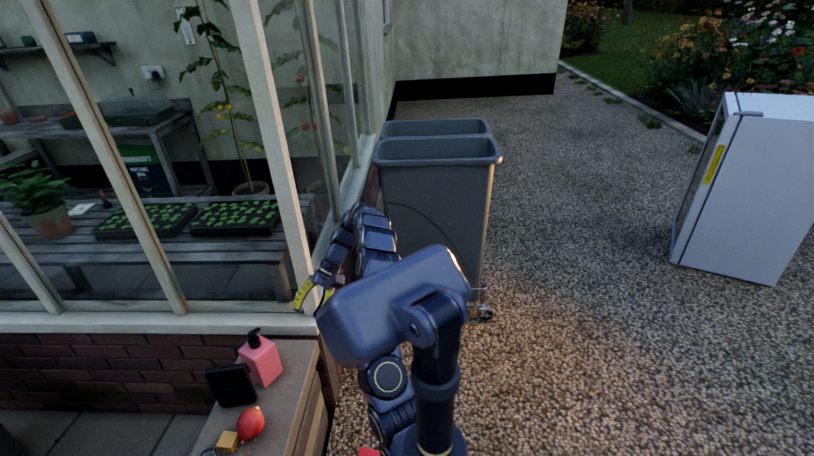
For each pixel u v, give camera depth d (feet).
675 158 11.386
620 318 6.255
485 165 4.942
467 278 5.993
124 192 3.782
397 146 5.711
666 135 13.009
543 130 14.244
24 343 5.038
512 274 7.381
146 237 4.062
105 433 5.493
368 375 1.682
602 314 6.355
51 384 5.464
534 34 17.297
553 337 6.018
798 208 5.906
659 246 7.815
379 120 11.152
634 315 6.290
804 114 5.623
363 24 8.856
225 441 3.279
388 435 1.639
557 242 8.171
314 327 4.404
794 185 5.806
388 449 1.691
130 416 5.694
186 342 4.771
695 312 6.259
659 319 6.182
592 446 4.584
